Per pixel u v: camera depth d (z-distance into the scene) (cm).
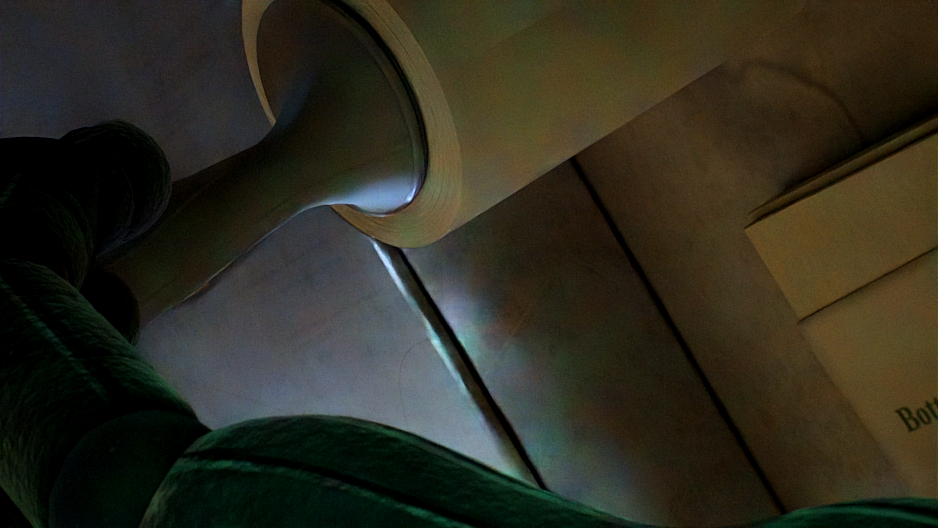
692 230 54.3
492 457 53.7
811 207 48.3
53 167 26.8
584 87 43.1
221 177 40.3
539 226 55.4
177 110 57.2
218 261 39.8
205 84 55.5
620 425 55.1
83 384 21.6
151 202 28.2
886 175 46.1
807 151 50.0
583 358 55.1
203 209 39.6
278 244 56.6
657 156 54.0
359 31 41.4
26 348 22.3
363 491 19.3
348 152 41.2
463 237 54.3
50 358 22.1
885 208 46.6
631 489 54.8
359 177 41.5
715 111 51.7
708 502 55.7
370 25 41.6
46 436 21.3
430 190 42.7
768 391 55.1
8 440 21.8
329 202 41.6
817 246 48.7
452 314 53.7
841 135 49.0
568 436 54.3
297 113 41.3
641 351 55.9
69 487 20.6
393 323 54.2
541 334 54.7
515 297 54.6
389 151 41.5
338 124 41.1
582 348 55.1
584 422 54.6
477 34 41.3
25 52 62.1
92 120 61.0
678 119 52.8
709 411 56.4
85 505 20.5
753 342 54.6
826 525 17.9
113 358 22.0
